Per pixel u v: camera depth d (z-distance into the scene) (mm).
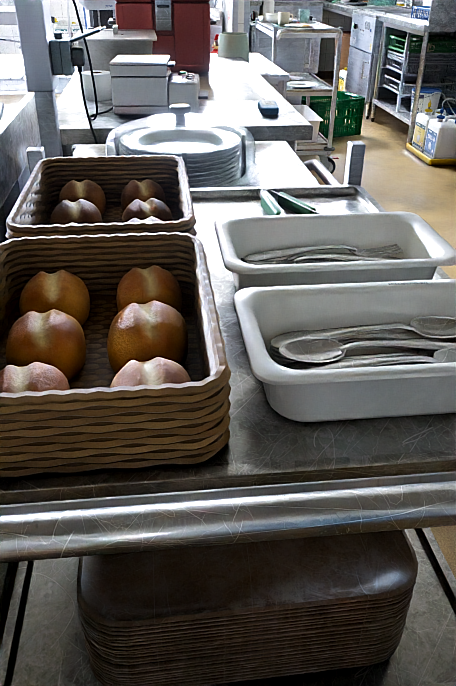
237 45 2830
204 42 2297
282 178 1275
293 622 623
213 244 871
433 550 824
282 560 678
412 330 593
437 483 361
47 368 512
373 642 660
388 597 623
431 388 518
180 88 1642
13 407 436
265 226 776
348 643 659
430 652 715
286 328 618
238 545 695
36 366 508
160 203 865
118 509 340
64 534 329
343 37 6735
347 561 677
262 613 611
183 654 629
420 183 4165
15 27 7263
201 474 462
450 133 4444
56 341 551
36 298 626
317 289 609
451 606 766
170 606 628
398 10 6008
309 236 788
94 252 692
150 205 855
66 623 742
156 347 554
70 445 460
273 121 1642
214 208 998
